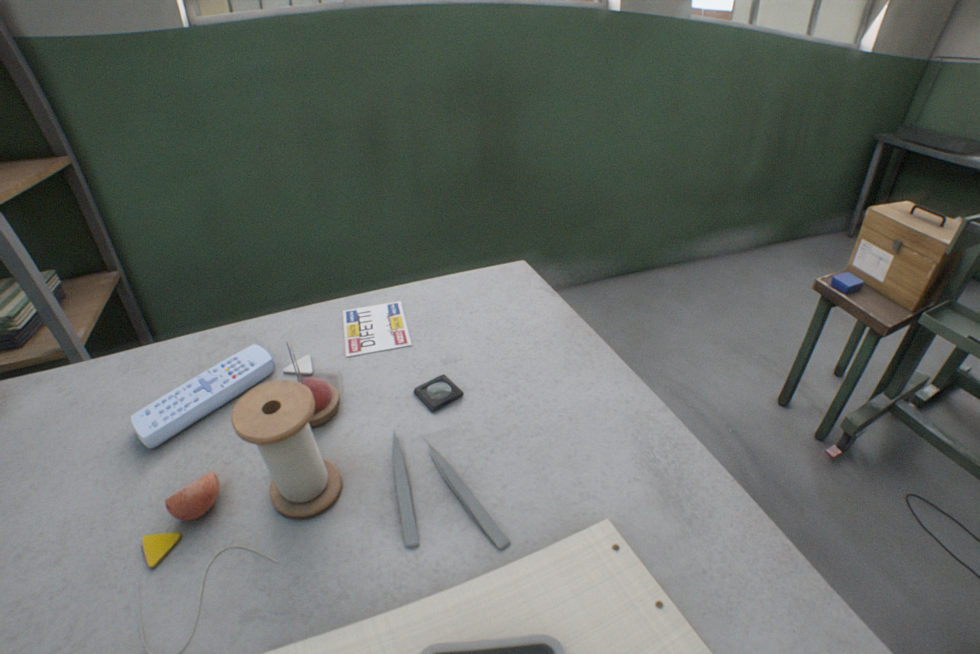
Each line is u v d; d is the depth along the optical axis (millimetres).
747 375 1888
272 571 360
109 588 328
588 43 1752
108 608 315
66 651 288
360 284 1963
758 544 384
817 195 2894
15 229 1262
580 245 2318
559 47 1721
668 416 519
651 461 468
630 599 333
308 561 372
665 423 510
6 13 1013
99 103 1194
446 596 336
